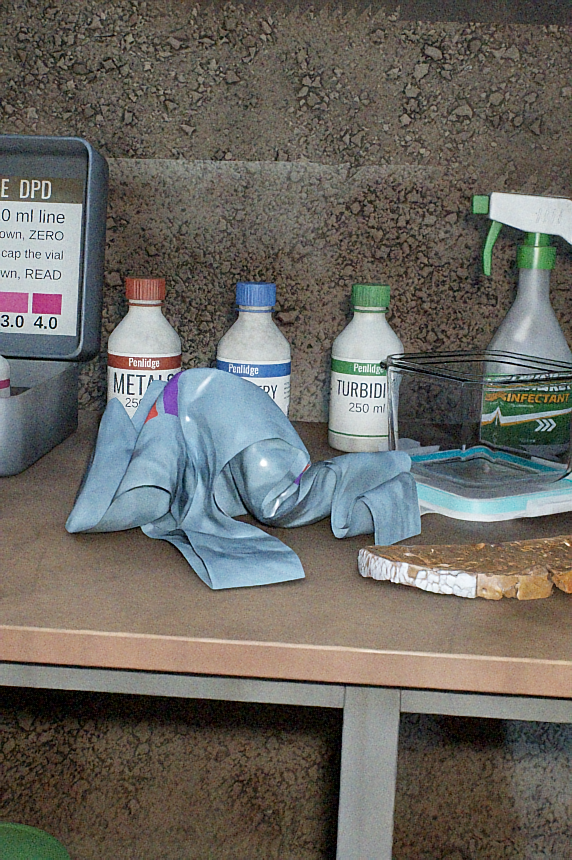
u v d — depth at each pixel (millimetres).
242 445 748
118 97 1745
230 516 822
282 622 632
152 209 1775
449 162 1704
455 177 1704
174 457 733
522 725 1608
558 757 1592
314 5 1702
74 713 1655
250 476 749
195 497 796
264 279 1754
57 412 1019
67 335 1170
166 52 1733
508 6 1678
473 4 1680
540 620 650
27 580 684
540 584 685
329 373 1744
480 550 740
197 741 1626
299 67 1735
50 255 1170
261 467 749
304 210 1732
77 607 643
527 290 1032
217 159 1750
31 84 1753
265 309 1009
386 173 1715
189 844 1571
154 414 749
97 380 1824
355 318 1047
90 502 772
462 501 849
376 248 1721
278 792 1597
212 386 778
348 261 1726
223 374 781
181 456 743
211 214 1763
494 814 1566
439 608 663
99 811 1600
